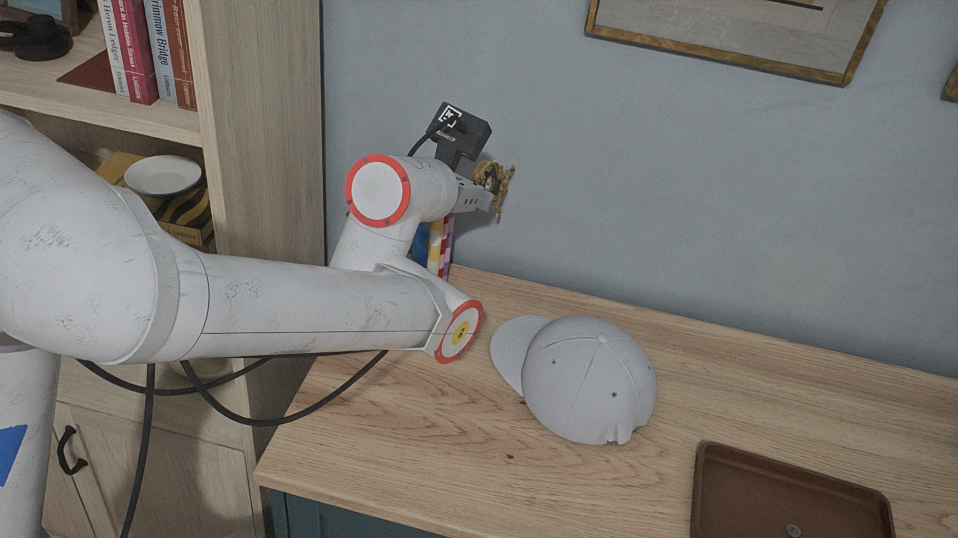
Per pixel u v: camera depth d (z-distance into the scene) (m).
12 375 0.549
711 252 1.208
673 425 1.067
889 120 1.017
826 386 1.162
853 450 1.065
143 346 0.465
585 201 1.204
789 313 1.244
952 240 1.100
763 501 0.976
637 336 1.206
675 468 1.008
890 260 1.143
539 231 1.260
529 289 1.269
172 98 0.909
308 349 0.613
